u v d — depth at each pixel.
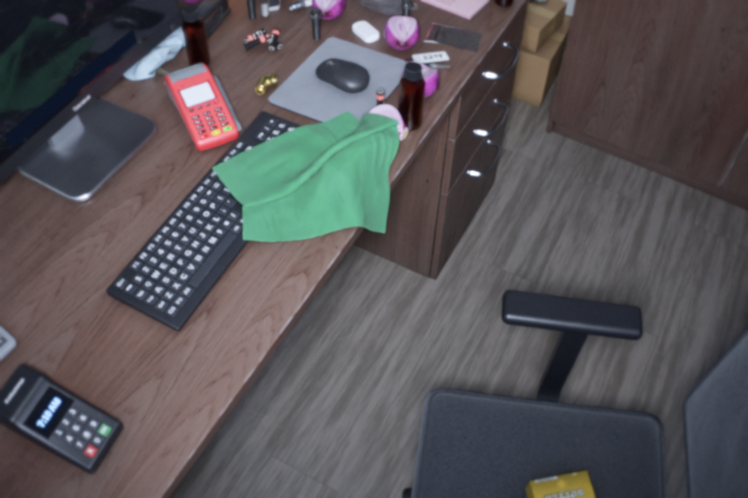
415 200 1.751
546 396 1.321
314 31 1.426
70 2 1.047
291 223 1.140
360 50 1.414
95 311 1.040
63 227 1.140
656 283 1.974
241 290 1.064
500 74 1.545
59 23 1.044
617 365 1.814
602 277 1.988
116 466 0.892
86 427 0.896
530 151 2.297
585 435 1.211
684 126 2.029
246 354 0.998
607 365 1.815
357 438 1.699
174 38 1.353
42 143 1.104
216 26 1.468
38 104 1.067
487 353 1.842
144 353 0.997
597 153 2.295
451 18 1.493
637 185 2.208
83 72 1.127
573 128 2.258
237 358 0.994
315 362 1.827
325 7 1.449
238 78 1.368
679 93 1.962
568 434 1.213
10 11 0.954
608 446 1.194
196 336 1.015
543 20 2.264
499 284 1.975
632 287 1.966
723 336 1.862
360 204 1.131
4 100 1.004
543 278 1.987
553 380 1.286
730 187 2.085
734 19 1.715
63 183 1.186
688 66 1.887
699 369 1.801
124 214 1.156
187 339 1.012
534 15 2.280
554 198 2.172
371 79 1.358
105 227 1.139
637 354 1.833
